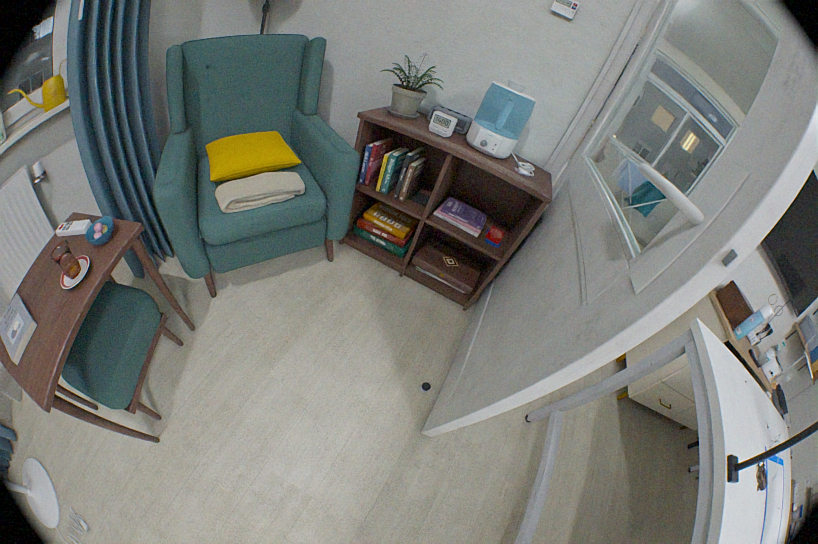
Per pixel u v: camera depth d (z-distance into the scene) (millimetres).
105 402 346
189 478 519
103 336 432
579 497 810
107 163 492
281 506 588
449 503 741
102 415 468
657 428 1146
